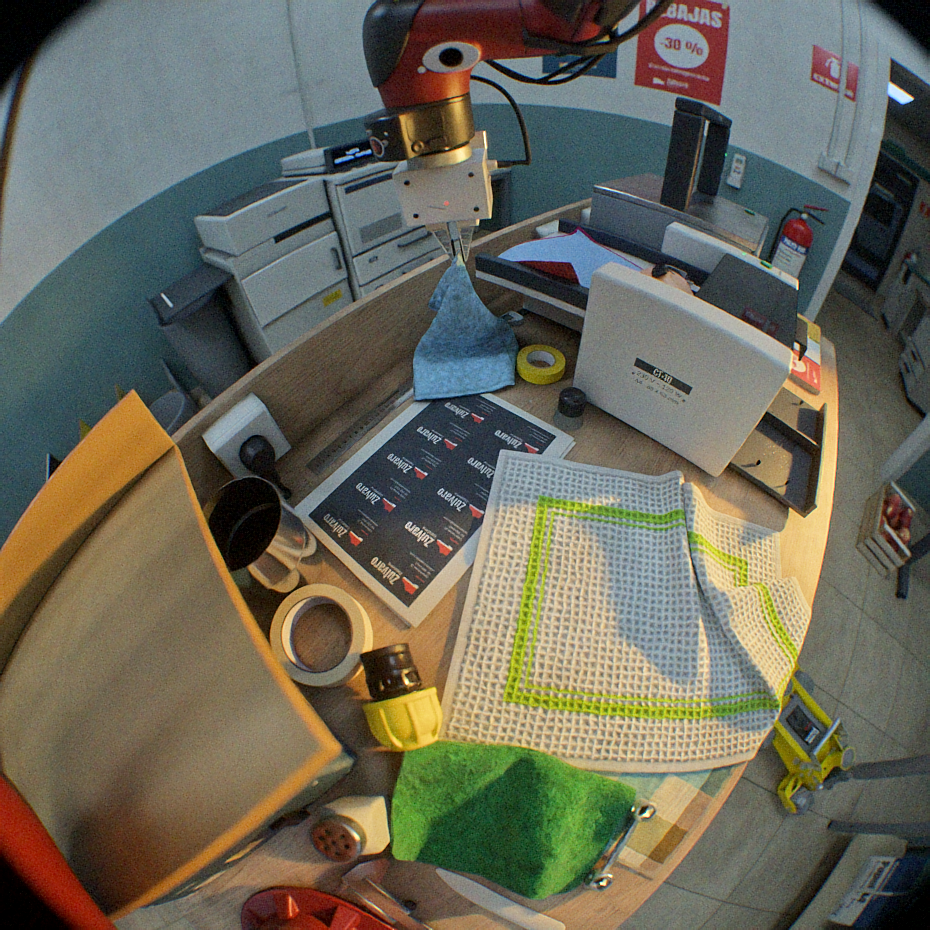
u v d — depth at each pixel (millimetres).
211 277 1219
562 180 1691
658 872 189
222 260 1216
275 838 216
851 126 486
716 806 223
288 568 326
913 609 944
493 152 1784
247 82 930
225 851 136
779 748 763
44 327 859
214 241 1194
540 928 162
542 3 106
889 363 2072
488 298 662
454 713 304
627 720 289
